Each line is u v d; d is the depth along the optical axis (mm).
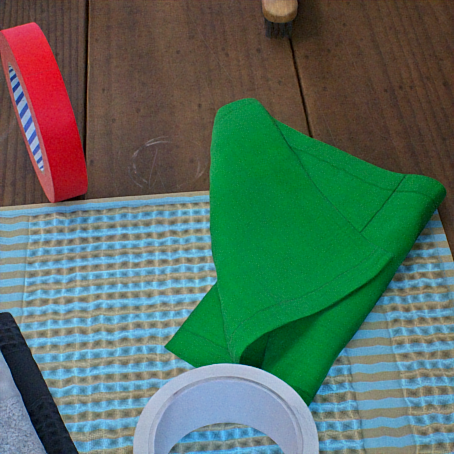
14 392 540
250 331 583
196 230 677
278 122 755
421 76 795
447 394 585
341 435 566
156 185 711
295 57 816
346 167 714
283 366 587
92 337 614
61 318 625
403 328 619
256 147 704
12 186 711
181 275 649
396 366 599
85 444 563
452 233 677
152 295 637
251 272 624
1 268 654
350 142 741
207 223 681
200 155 732
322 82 790
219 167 689
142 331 617
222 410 561
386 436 566
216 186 677
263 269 631
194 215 686
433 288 641
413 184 682
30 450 515
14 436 519
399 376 594
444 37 830
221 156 696
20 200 702
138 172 720
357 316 609
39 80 612
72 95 781
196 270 652
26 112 705
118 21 849
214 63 808
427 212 664
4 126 756
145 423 520
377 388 588
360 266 637
